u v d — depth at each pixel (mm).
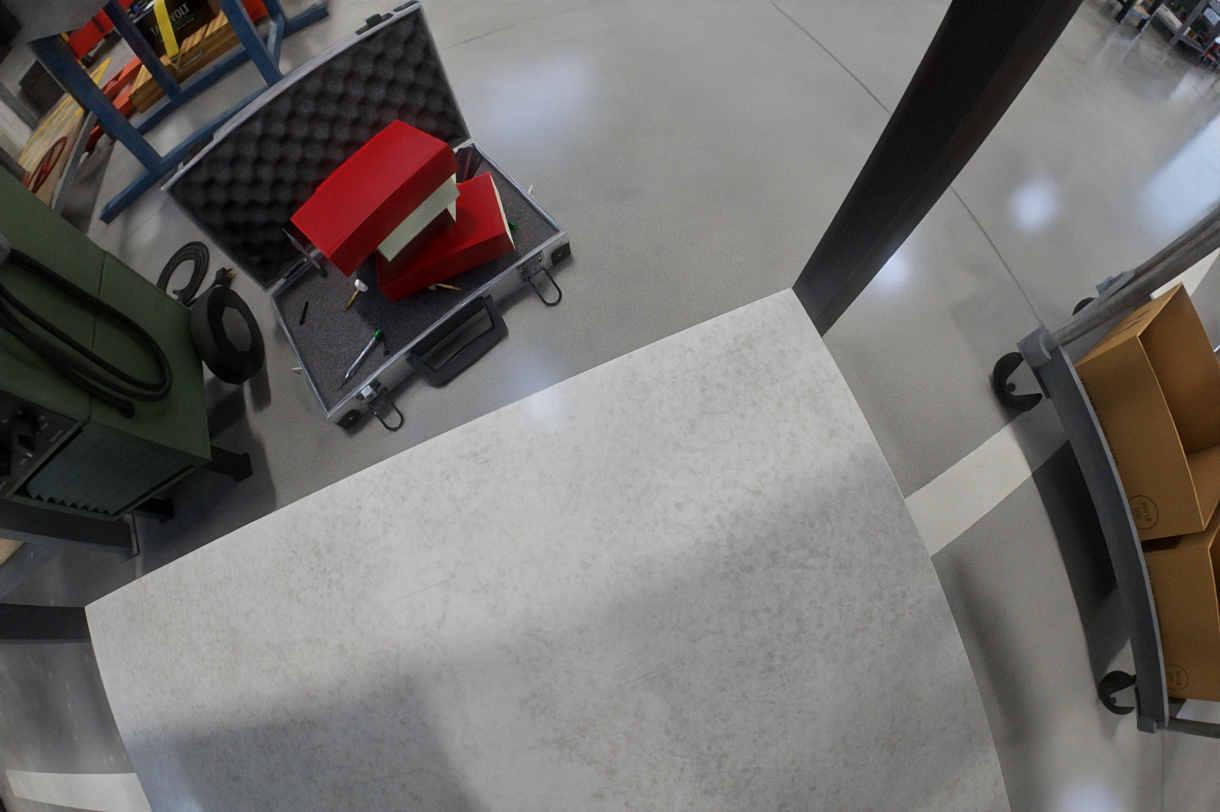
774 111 881
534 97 886
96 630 366
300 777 346
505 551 423
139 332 435
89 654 541
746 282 763
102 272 386
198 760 335
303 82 497
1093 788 482
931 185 278
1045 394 577
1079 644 583
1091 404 534
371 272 710
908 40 1010
